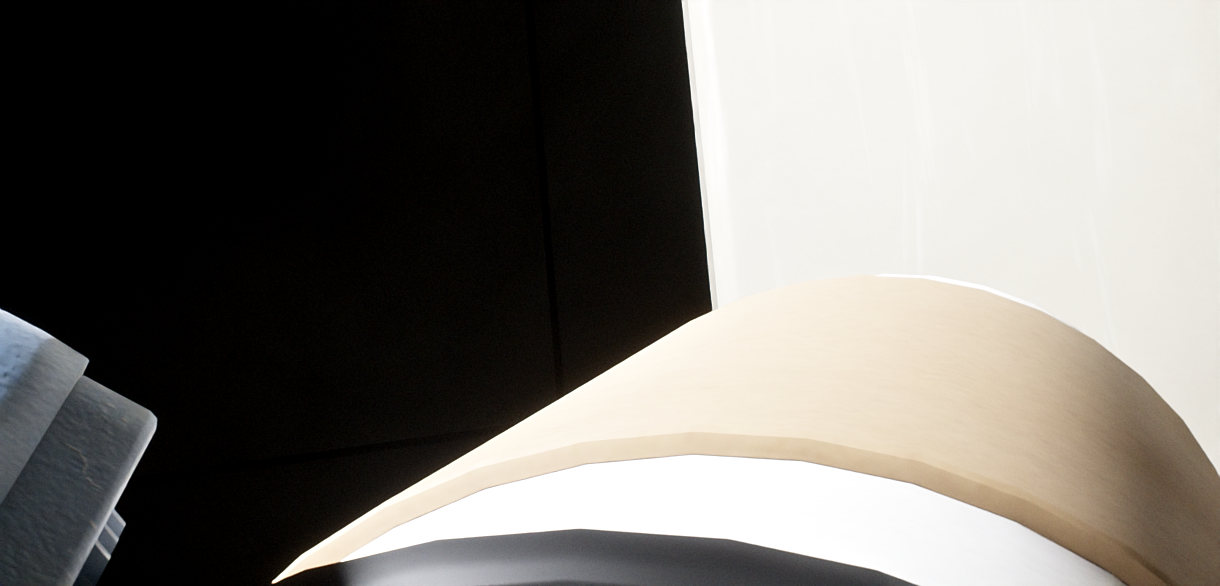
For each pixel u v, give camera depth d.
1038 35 0.263
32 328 0.093
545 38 1.128
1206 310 0.249
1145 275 0.252
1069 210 0.257
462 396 1.107
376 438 1.121
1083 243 0.256
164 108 1.136
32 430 0.086
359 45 1.169
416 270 1.131
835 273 0.267
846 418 0.112
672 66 1.098
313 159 1.166
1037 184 0.259
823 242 0.268
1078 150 0.258
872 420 0.112
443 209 1.131
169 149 1.202
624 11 1.114
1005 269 0.259
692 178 1.082
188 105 1.145
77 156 1.150
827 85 0.272
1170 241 0.252
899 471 0.106
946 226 0.263
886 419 0.113
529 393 1.093
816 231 0.269
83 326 1.202
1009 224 0.260
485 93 1.135
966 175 0.263
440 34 1.152
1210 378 0.247
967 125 0.264
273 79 1.185
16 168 1.148
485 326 1.110
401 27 1.162
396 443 1.116
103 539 0.090
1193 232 0.251
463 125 1.136
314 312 1.148
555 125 1.116
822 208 0.269
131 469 0.089
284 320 1.154
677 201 1.083
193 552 1.148
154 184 1.202
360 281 1.142
